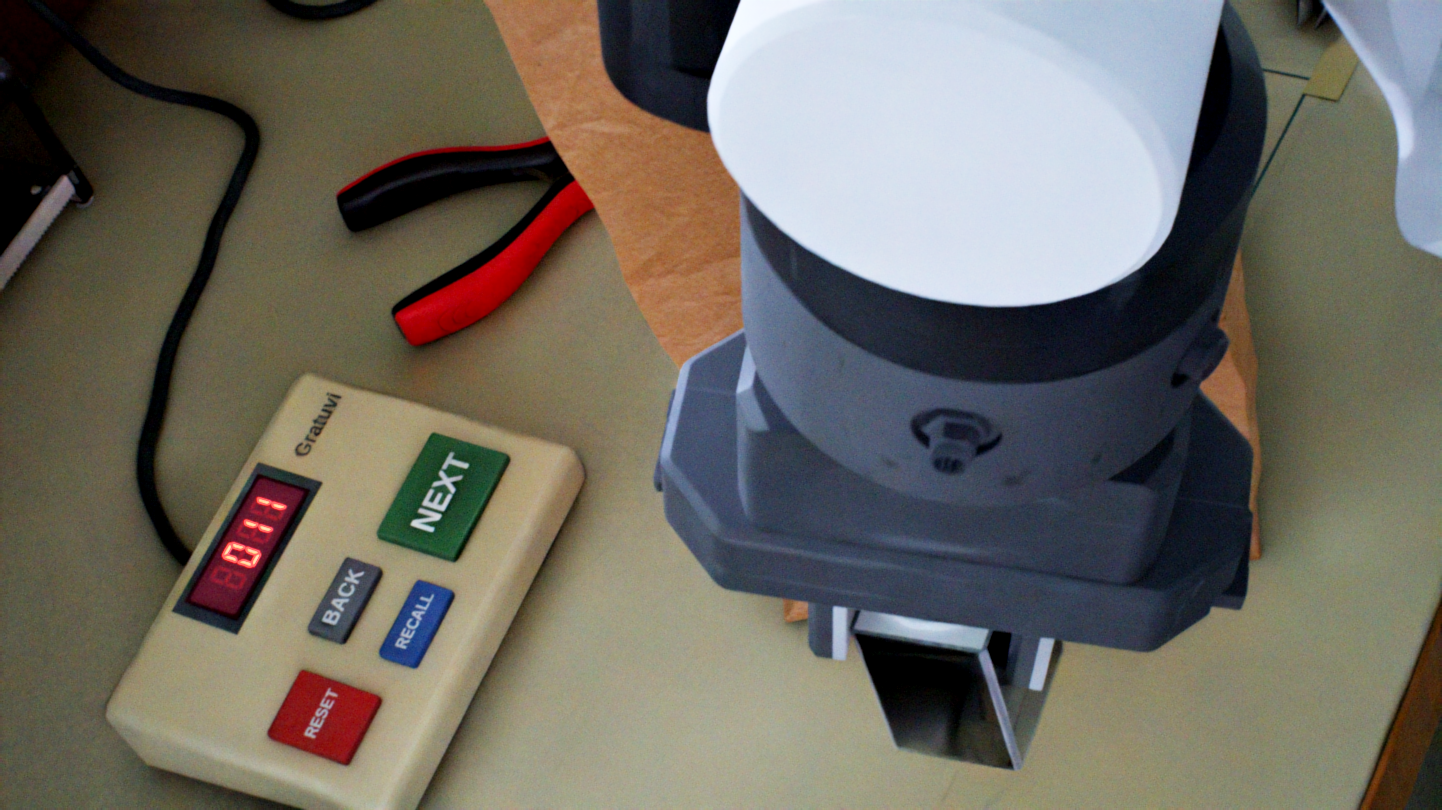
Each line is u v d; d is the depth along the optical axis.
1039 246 0.354
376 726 0.818
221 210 1.027
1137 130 0.327
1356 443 0.805
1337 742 0.741
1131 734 0.764
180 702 0.830
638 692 0.826
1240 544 0.515
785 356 0.450
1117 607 0.513
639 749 0.812
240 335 0.986
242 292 1.001
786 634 0.824
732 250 0.695
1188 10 0.340
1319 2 0.921
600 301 0.941
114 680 0.894
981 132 0.336
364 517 0.865
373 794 0.804
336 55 1.078
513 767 0.822
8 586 0.938
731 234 0.689
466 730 0.836
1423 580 0.766
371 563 0.854
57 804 0.865
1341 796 0.729
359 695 0.821
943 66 0.327
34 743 0.886
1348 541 0.783
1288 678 0.759
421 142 1.025
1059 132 0.332
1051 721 0.775
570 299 0.946
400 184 0.986
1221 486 0.521
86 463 0.967
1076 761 0.763
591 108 0.649
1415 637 0.755
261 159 1.049
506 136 1.013
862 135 0.344
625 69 0.425
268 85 1.079
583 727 0.824
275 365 0.969
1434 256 0.843
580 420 0.907
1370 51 0.417
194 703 0.829
